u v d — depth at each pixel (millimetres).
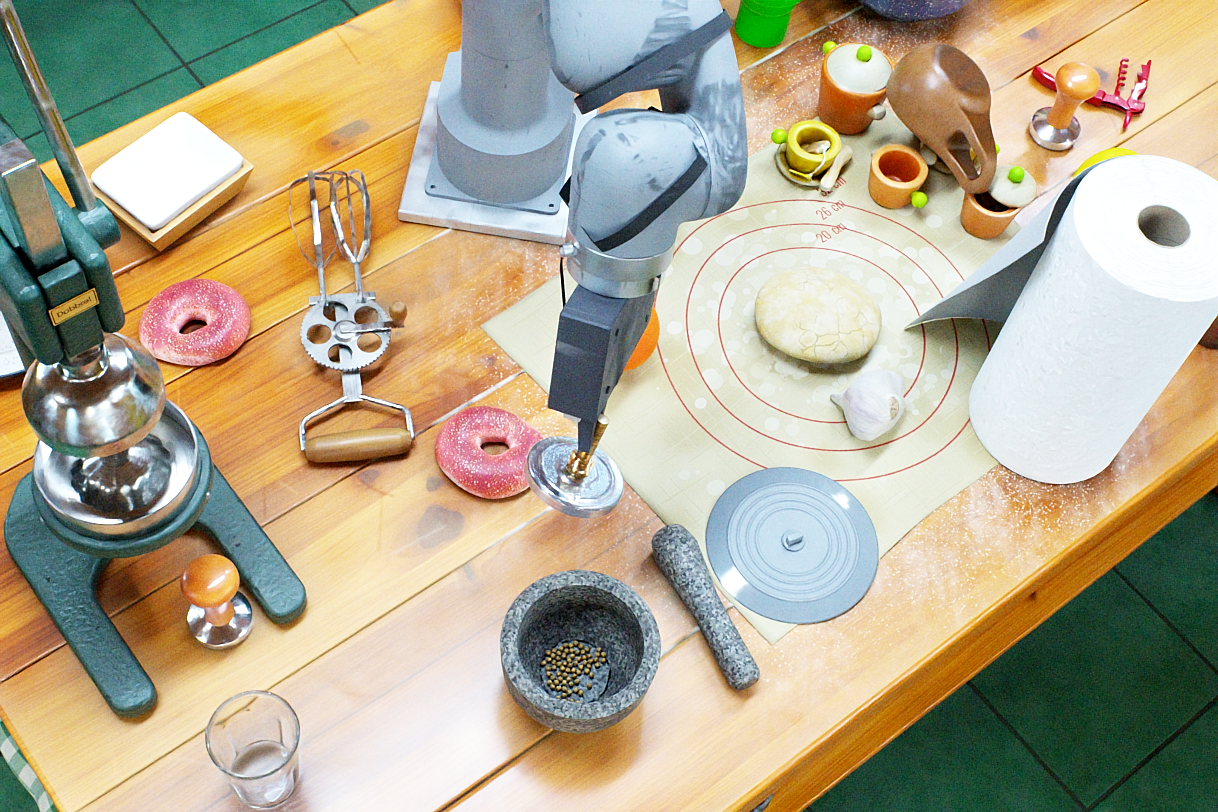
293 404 1409
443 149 1500
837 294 1470
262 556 1305
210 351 1407
